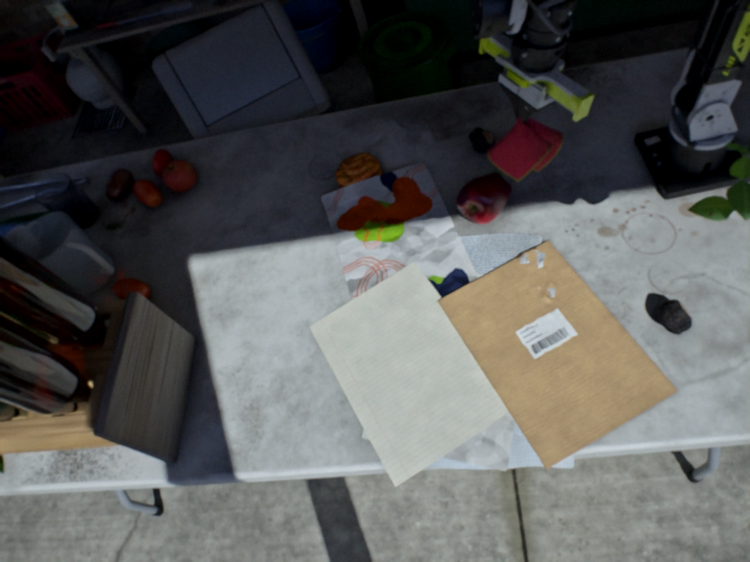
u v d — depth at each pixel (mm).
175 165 1089
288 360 875
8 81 2505
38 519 1638
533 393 758
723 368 723
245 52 1288
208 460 817
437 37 1803
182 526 1533
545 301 825
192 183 1110
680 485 1316
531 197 935
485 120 1051
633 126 966
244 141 1174
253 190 1091
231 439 827
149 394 781
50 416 713
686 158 847
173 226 1089
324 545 1426
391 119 1109
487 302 845
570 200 915
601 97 1017
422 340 840
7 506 1683
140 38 2714
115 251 1089
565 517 1337
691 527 1266
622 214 879
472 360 806
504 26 615
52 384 739
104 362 738
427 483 1451
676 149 851
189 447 835
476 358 802
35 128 2745
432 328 846
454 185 985
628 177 913
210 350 918
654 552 1257
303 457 788
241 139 1180
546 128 790
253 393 859
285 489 1525
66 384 746
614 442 707
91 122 2659
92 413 700
